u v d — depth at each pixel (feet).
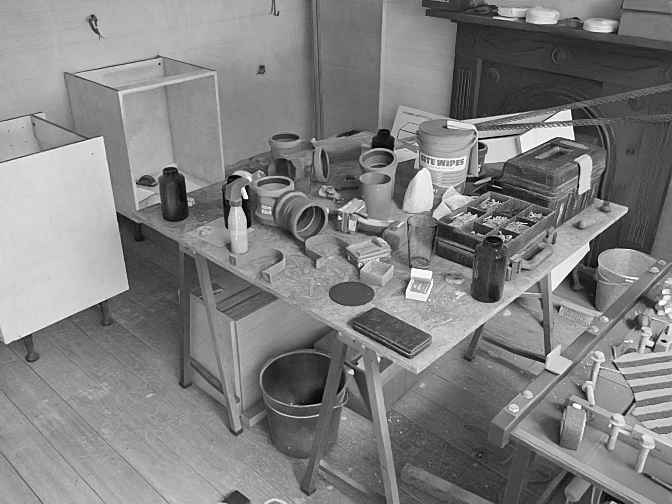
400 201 7.644
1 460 7.427
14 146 9.357
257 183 7.095
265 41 14.740
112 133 11.144
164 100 13.114
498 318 9.955
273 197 6.914
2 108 11.080
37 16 11.003
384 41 12.777
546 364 4.717
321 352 7.788
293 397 8.023
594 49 9.872
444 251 6.398
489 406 8.247
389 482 6.090
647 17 8.866
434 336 5.314
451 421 8.008
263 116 15.439
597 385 4.717
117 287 9.554
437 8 11.147
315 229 6.846
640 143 10.014
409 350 5.010
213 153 12.651
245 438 7.742
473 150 7.618
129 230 12.500
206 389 8.415
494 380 8.685
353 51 15.042
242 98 14.798
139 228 12.019
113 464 7.383
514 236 6.203
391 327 5.270
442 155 7.411
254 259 6.419
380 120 13.549
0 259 8.093
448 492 6.871
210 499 6.962
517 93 11.123
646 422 4.378
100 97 10.994
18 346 9.296
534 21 9.974
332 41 15.378
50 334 9.549
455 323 5.477
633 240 10.474
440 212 7.169
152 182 13.039
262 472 7.289
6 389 8.488
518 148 8.727
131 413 8.111
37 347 9.277
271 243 6.714
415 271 5.882
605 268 9.675
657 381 4.735
